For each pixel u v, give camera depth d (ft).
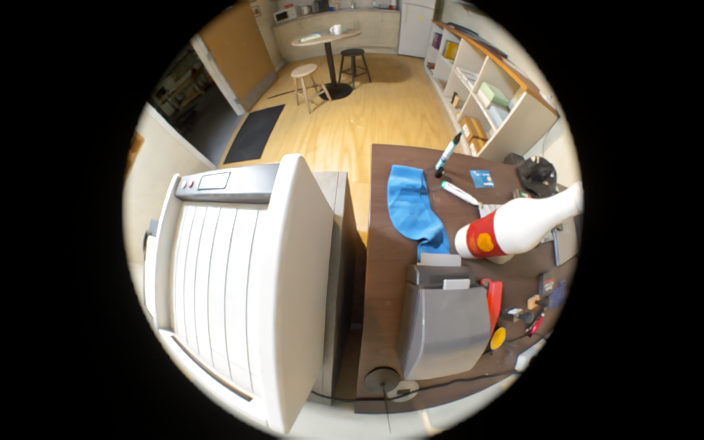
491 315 0.643
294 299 0.482
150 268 0.674
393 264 0.988
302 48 6.533
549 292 0.615
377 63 6.271
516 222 0.438
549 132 1.440
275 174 0.562
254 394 0.318
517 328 0.646
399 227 1.054
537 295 0.659
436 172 1.133
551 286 0.627
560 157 1.266
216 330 0.430
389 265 0.988
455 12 2.729
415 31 4.927
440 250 0.954
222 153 4.862
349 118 4.701
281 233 0.446
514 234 0.446
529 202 0.397
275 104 5.495
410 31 5.005
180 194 0.609
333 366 0.850
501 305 0.770
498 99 2.195
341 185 1.273
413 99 4.959
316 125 4.705
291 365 0.379
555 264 0.728
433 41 4.074
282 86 6.078
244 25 2.686
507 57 1.635
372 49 6.780
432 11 3.410
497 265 0.888
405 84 5.374
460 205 1.079
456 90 4.172
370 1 4.261
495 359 0.593
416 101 4.911
